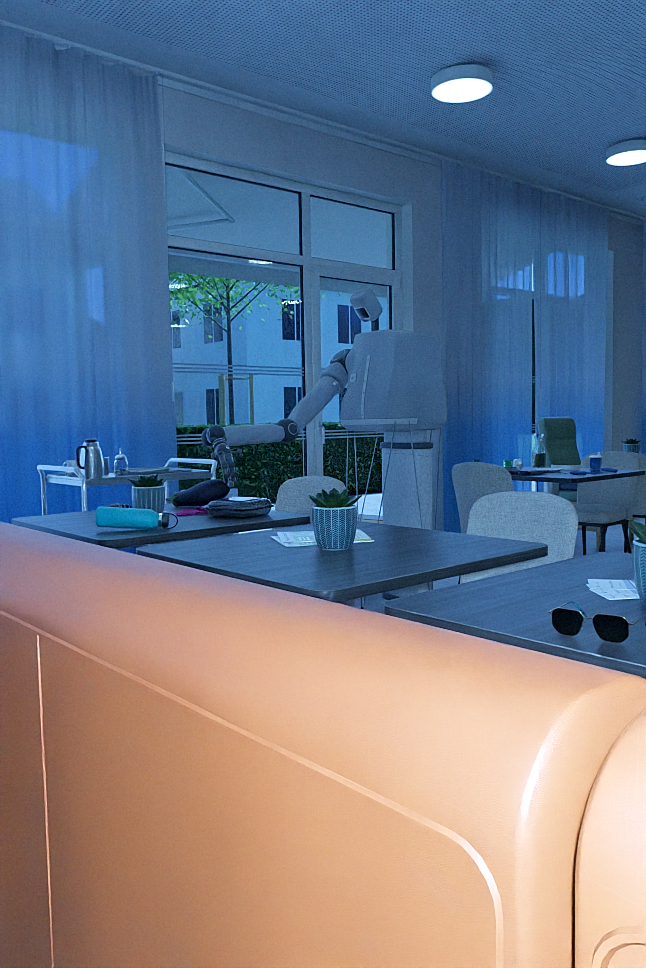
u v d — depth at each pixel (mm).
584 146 6411
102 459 4118
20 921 818
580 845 308
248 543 2457
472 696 379
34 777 759
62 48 4547
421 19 4317
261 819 467
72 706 673
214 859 511
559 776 335
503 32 4483
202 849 523
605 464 5895
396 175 6370
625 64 4929
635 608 1534
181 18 4254
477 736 359
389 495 4091
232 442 3569
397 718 394
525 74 5046
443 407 3892
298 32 4433
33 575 769
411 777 374
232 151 5346
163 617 582
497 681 383
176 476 4258
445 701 384
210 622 544
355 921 410
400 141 6205
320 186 6001
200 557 2218
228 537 2594
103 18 4238
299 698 445
